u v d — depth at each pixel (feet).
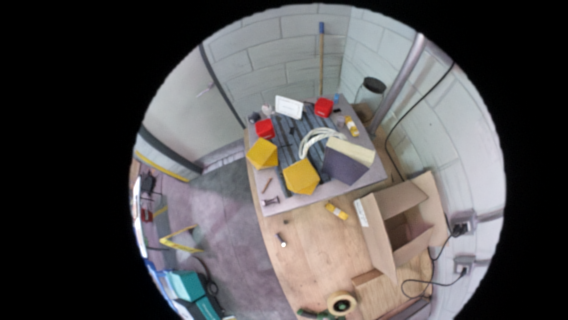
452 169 1.134
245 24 0.685
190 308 1.713
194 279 2.908
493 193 0.502
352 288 1.625
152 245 3.662
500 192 0.352
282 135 1.669
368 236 1.618
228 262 4.200
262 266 4.270
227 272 4.096
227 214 4.613
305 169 1.373
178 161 3.336
